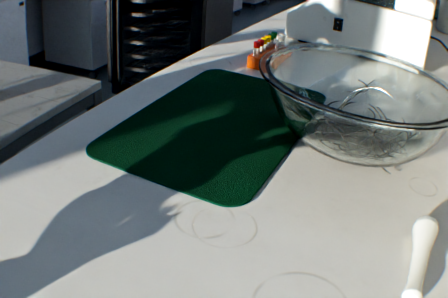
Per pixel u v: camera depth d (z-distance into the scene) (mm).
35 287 340
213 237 421
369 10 898
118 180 491
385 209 474
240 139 585
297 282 375
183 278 371
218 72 797
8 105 682
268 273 383
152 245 404
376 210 471
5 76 800
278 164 542
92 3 2766
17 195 449
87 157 528
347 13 926
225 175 510
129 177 498
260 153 558
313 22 974
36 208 434
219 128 608
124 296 346
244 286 368
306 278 379
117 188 478
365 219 457
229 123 623
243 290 364
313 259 401
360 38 940
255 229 435
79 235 406
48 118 675
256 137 593
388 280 377
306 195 490
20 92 730
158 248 402
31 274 352
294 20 993
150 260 387
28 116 649
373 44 932
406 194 501
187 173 508
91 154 530
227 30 2735
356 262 399
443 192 509
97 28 2909
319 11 954
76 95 728
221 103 680
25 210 428
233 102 686
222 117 638
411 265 373
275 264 393
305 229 439
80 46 2967
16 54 2289
